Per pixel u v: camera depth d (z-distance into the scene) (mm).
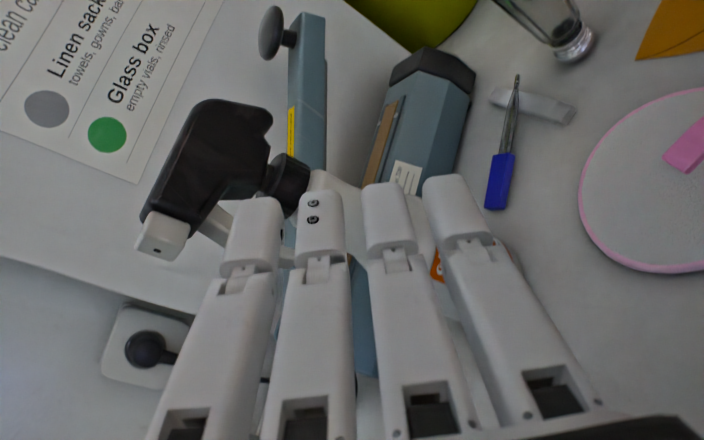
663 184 215
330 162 426
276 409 63
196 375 71
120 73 321
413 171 369
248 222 114
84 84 305
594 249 253
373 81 467
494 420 263
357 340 328
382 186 121
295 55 346
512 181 333
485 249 98
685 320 195
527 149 333
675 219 204
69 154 297
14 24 285
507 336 71
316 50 346
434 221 111
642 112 247
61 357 410
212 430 61
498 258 92
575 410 58
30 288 400
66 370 411
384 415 62
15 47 283
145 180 328
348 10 454
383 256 101
